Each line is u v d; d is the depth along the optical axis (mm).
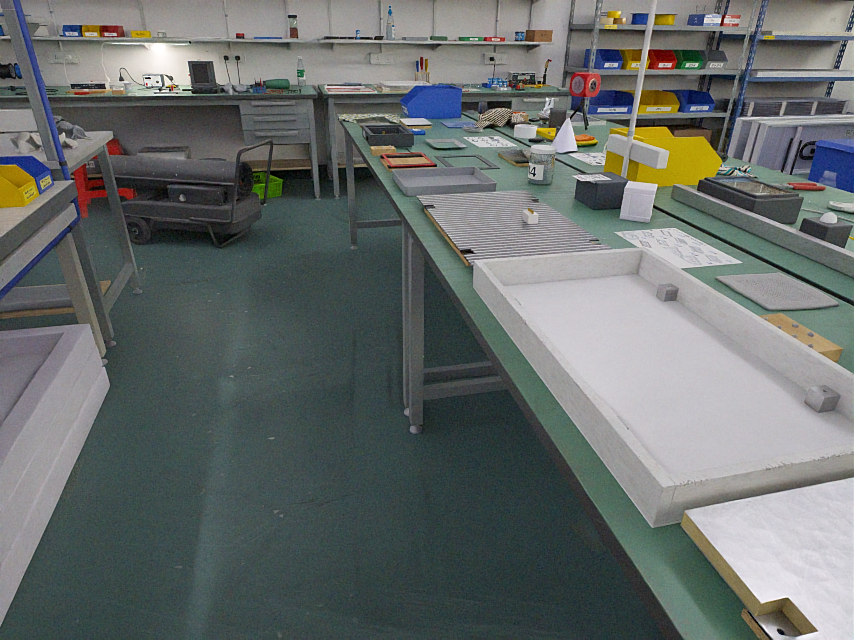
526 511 1597
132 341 2413
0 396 1720
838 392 726
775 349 818
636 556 530
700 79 5433
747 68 4990
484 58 4877
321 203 4319
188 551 1459
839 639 421
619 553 550
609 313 976
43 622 1281
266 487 1665
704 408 734
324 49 4567
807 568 476
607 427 626
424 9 4607
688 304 994
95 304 2273
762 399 754
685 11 5121
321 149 4918
